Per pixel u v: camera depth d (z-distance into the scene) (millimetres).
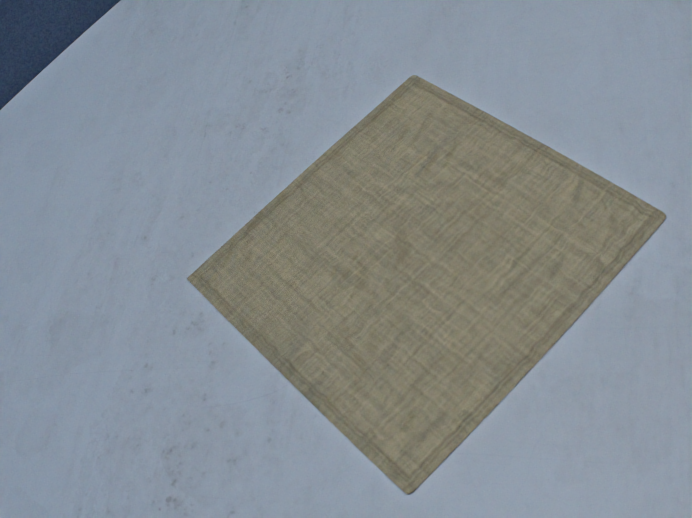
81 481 474
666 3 546
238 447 455
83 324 546
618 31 544
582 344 425
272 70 634
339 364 464
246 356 489
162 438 474
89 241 590
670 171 468
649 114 496
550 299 445
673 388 395
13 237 622
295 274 511
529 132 518
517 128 523
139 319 532
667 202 457
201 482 450
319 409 452
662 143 481
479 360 438
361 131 563
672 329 413
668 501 364
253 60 649
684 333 409
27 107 721
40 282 583
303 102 601
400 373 449
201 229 560
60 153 663
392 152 543
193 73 665
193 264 544
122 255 571
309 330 484
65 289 570
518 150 511
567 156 498
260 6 690
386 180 531
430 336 456
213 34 688
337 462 432
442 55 584
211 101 636
